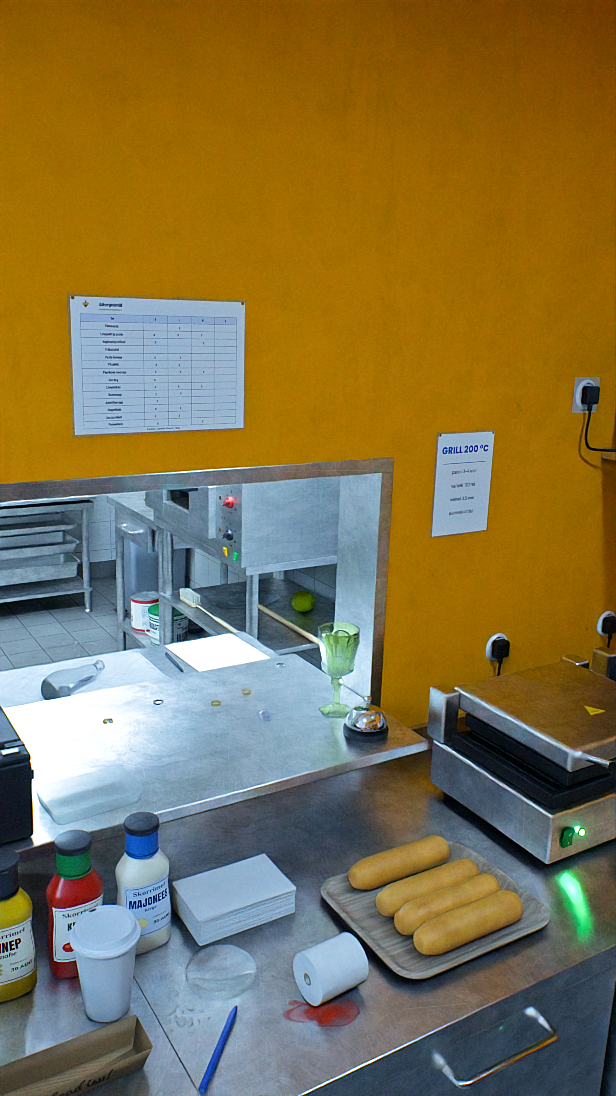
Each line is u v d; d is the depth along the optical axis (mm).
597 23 1737
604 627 2168
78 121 1296
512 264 1770
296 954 1227
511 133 1694
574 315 1888
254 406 1551
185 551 5450
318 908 1412
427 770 1854
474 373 1786
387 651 1841
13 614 5423
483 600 1949
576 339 1907
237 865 1440
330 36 1463
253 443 1567
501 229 1736
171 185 1387
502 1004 1238
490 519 1902
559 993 1317
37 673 2289
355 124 1523
